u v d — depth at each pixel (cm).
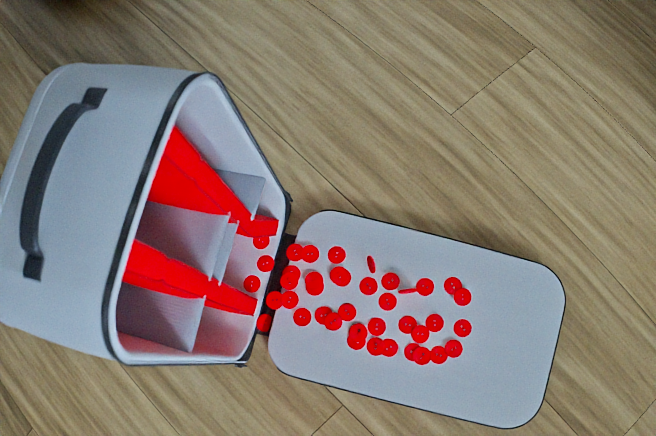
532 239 62.7
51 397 61.8
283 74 63.5
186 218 42.8
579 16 64.2
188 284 38.4
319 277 59.7
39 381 61.9
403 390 59.8
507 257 60.5
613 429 61.9
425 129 63.2
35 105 26.9
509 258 60.5
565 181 63.1
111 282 26.5
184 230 42.7
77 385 61.9
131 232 27.0
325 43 63.7
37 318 27.5
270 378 62.0
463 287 60.2
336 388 59.9
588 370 62.1
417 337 59.6
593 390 62.0
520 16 64.1
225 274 60.6
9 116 63.4
